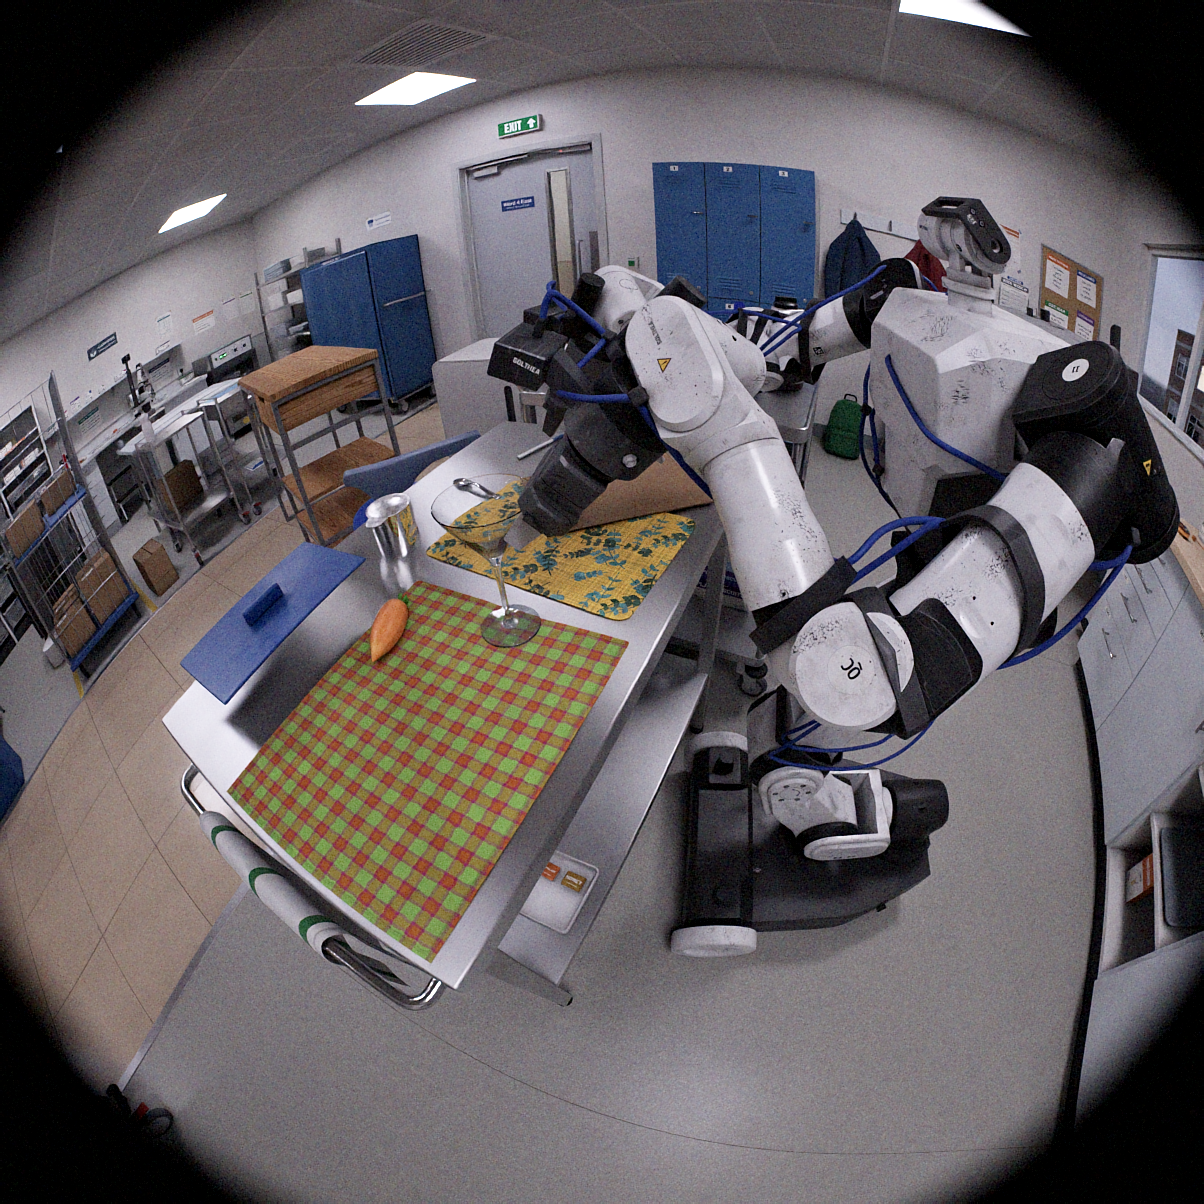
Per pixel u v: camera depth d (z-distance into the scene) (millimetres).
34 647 2001
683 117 2005
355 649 631
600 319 604
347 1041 805
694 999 948
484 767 497
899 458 488
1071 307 1578
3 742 1069
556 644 621
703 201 2088
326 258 3476
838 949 990
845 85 1373
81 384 2428
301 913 418
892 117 1408
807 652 287
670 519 811
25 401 1748
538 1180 523
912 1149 413
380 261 3025
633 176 2445
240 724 536
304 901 446
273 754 503
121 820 1182
